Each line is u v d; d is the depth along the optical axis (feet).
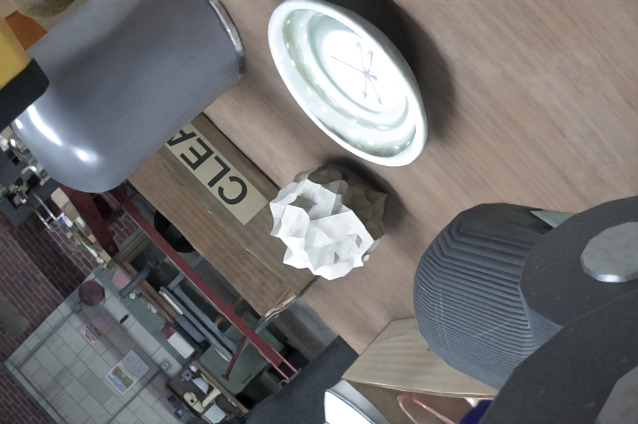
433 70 0.842
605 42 0.577
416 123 0.829
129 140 1.125
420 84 0.889
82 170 1.101
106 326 21.306
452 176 1.010
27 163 1.145
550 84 0.688
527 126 0.777
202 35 1.143
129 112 1.096
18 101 0.730
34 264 21.405
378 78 0.908
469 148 0.915
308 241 1.189
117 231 22.458
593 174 0.740
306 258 1.225
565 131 0.726
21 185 1.110
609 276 0.172
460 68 0.795
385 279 1.619
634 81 0.582
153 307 21.071
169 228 13.559
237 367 19.831
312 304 2.472
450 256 0.243
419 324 0.263
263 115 1.416
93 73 1.047
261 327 14.787
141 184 2.379
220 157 1.689
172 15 1.108
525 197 0.895
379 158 0.989
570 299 0.174
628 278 0.167
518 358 0.203
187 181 1.655
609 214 0.204
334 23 0.877
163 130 1.191
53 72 1.028
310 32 0.938
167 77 1.124
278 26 0.921
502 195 0.938
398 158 0.944
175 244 13.519
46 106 1.022
